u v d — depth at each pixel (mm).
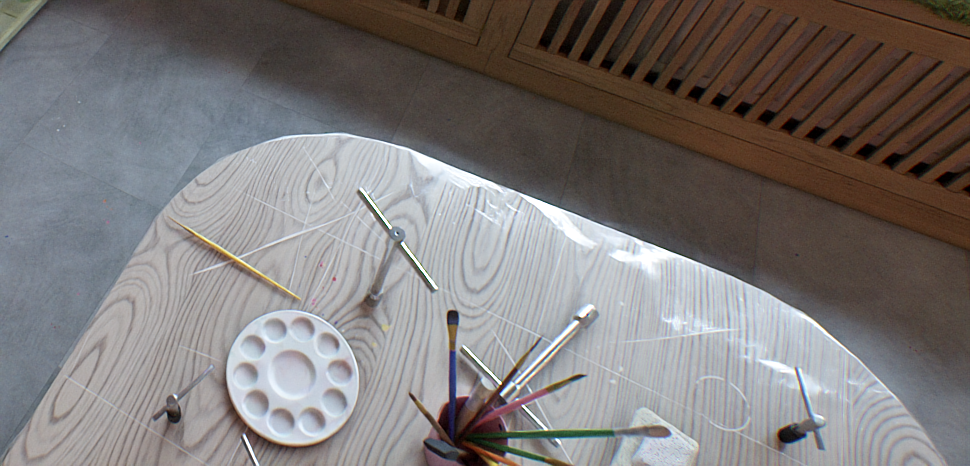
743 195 1968
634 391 933
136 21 2393
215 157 2062
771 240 1886
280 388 938
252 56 2294
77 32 2366
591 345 970
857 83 1700
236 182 1131
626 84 2006
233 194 1118
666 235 1898
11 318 1780
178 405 900
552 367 953
